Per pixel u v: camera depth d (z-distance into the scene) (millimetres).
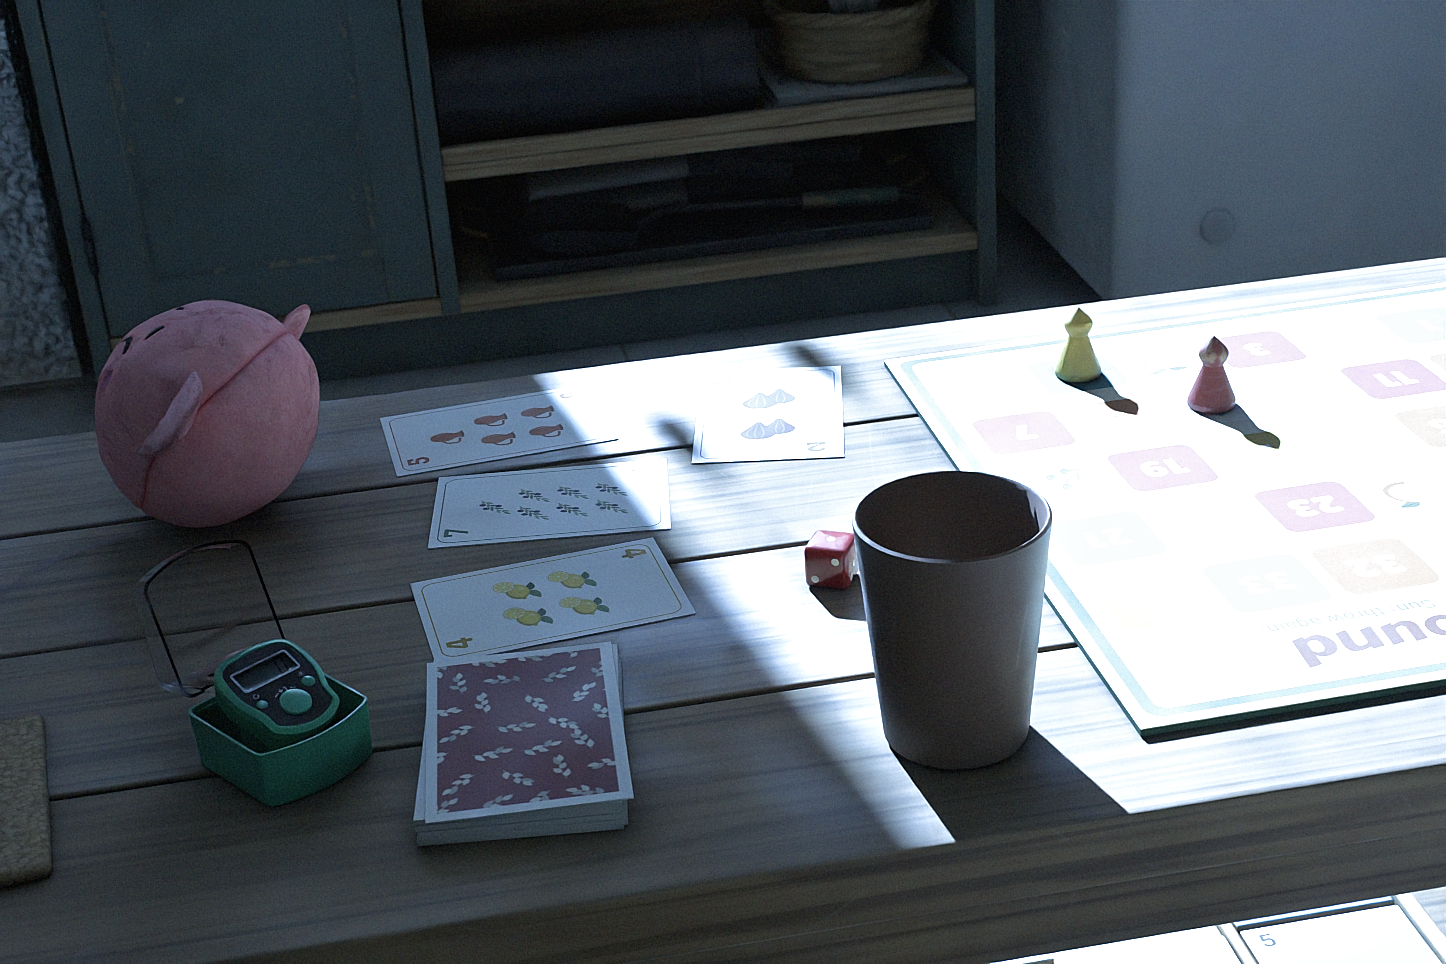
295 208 1957
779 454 842
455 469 850
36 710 703
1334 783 618
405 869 609
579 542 786
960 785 628
